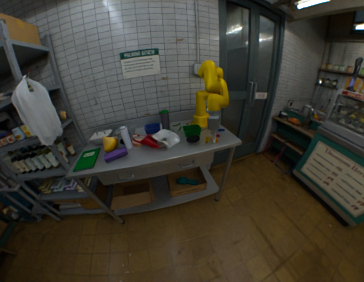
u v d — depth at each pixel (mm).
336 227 512
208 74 558
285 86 1235
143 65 749
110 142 647
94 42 548
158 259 685
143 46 677
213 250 732
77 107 737
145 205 967
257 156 1755
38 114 370
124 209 915
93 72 657
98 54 604
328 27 796
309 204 848
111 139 661
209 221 982
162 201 1008
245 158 1748
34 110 345
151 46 693
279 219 835
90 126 855
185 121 1041
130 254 699
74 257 560
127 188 1126
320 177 816
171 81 880
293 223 748
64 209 892
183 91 951
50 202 830
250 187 1267
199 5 581
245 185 1307
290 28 781
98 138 722
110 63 669
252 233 796
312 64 1158
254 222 885
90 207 946
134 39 630
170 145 715
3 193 420
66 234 721
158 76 831
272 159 1641
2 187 413
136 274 560
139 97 875
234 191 1258
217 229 899
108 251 690
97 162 597
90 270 510
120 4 459
